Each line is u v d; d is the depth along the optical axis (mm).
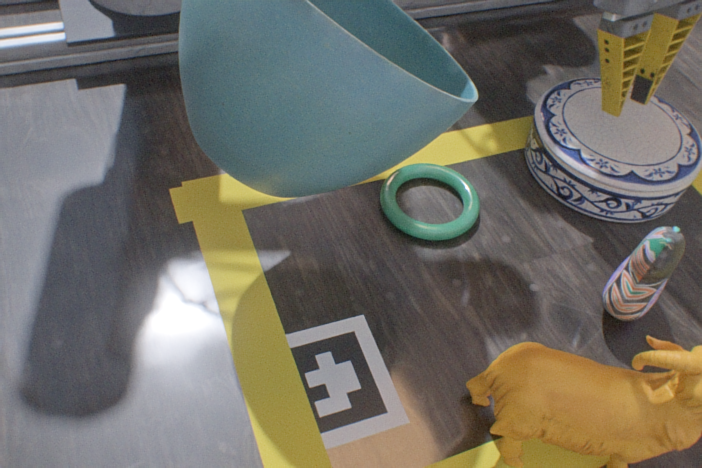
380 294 489
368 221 535
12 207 508
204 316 462
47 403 410
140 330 450
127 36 608
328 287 488
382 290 492
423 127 347
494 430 382
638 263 430
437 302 489
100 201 521
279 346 452
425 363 455
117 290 469
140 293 469
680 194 553
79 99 596
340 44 300
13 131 562
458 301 492
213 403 421
